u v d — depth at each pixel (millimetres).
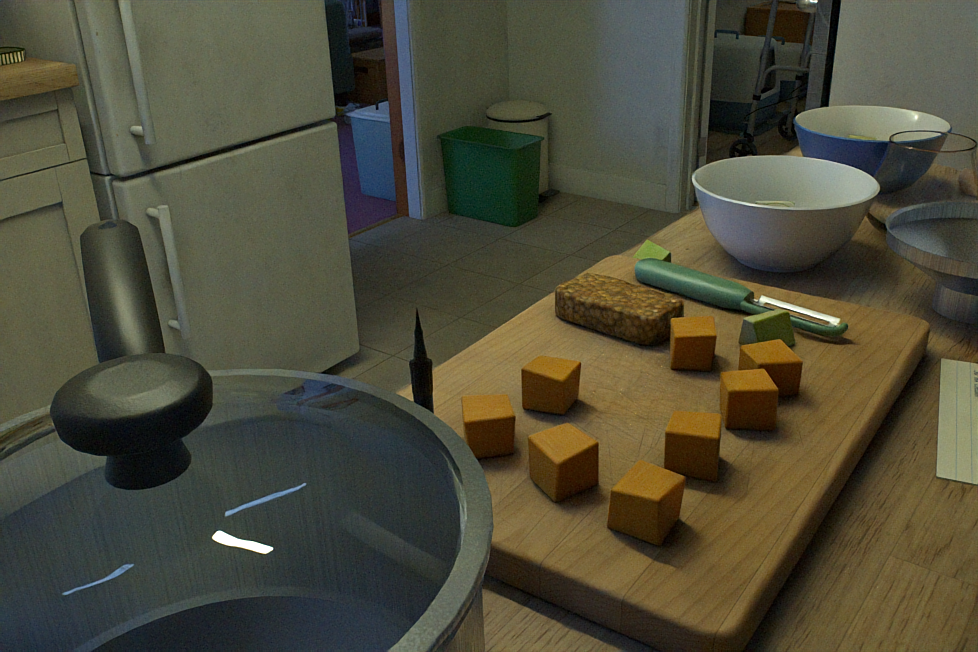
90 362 2022
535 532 453
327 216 2376
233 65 2044
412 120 3543
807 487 479
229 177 2106
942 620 423
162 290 2035
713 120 4858
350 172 4315
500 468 502
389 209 3822
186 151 2000
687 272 696
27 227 1840
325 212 2368
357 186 4118
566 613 434
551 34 3744
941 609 429
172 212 2008
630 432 530
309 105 2243
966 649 407
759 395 518
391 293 3059
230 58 2034
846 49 1078
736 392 518
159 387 234
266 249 2242
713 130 4793
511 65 3912
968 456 537
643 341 623
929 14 1014
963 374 622
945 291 697
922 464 532
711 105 4828
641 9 3476
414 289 3083
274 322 2317
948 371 626
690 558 433
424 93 3525
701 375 587
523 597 444
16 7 1905
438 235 3536
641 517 438
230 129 2077
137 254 429
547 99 3866
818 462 499
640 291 654
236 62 2048
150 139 1858
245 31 2048
